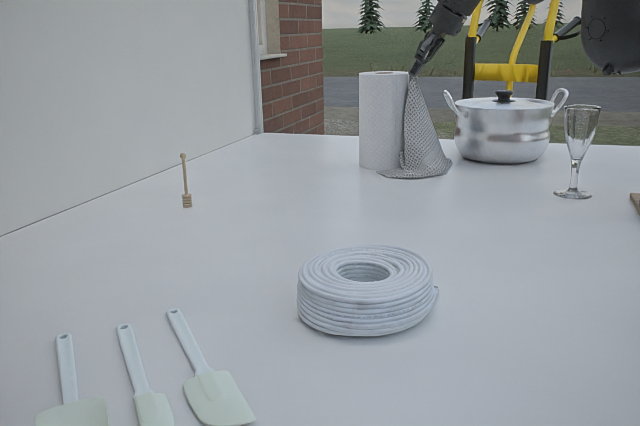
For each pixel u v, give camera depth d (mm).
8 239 1025
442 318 715
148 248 967
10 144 1046
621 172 1380
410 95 1399
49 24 1109
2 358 650
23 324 724
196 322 719
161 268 884
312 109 3018
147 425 514
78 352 658
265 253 934
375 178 1378
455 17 1282
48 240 1015
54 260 925
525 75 2182
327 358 634
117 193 1300
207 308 754
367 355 638
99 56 1244
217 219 1106
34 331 707
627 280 808
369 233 1013
